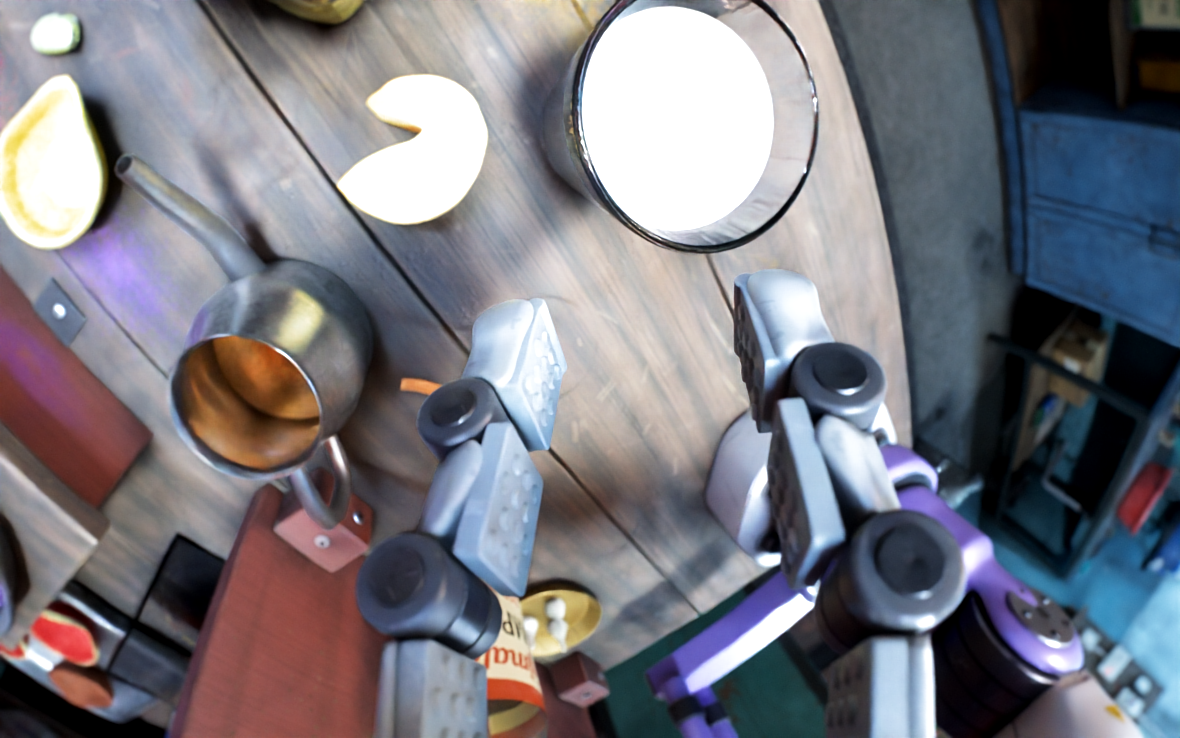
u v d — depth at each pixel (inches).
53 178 5.10
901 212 47.12
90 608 8.20
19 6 3.56
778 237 10.18
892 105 40.75
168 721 11.84
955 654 6.44
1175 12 17.91
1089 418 65.48
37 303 5.82
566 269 9.15
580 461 11.31
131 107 5.37
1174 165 25.10
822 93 8.89
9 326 5.14
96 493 5.77
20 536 4.57
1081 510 63.67
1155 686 40.14
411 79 6.47
